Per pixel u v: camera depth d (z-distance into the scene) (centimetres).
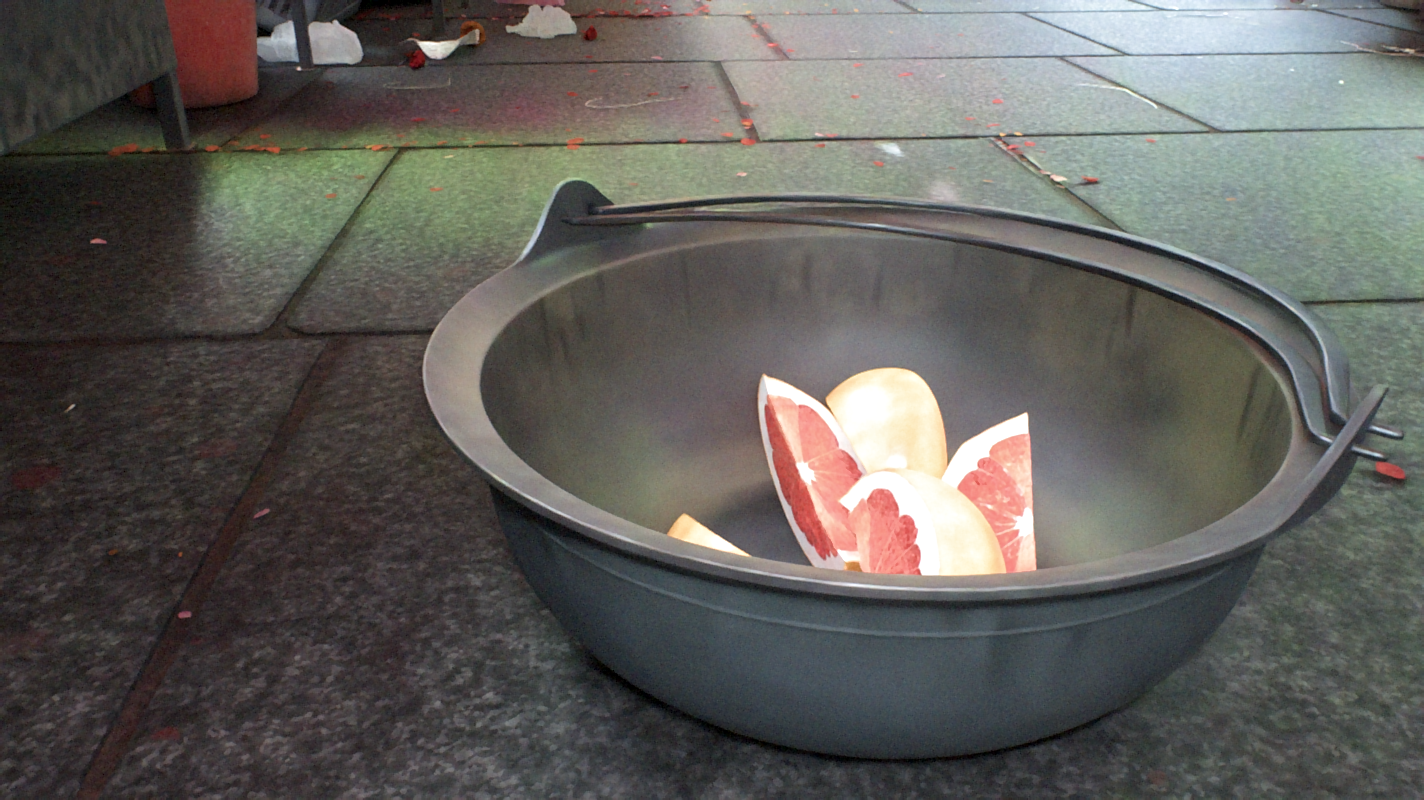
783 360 70.8
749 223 68.9
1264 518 38.1
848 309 70.5
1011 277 66.4
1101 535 59.5
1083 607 37.4
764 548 60.7
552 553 43.0
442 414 44.6
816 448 57.9
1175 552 36.5
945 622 36.8
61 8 111.5
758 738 43.8
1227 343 54.9
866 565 53.2
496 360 54.2
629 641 41.9
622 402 65.6
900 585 34.1
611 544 36.7
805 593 35.2
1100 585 34.4
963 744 41.3
